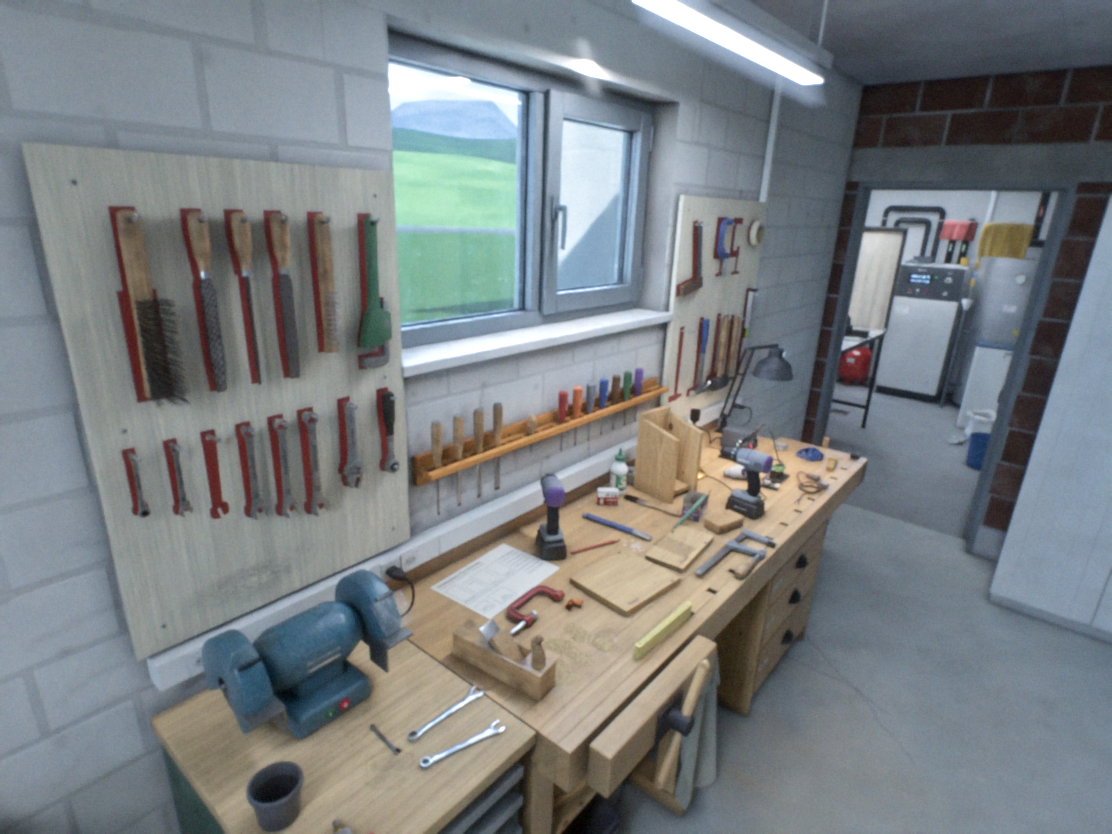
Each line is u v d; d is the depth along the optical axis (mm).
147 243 1006
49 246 913
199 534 1182
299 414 1282
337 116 1232
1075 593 2923
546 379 1933
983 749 2308
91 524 1070
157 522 1119
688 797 1905
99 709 1152
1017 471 3433
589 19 1706
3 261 904
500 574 1714
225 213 1084
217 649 1084
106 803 1201
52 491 1015
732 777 2155
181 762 1114
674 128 2171
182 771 1123
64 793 1139
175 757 1134
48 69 892
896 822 2015
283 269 1155
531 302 1953
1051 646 2889
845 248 3733
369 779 1093
